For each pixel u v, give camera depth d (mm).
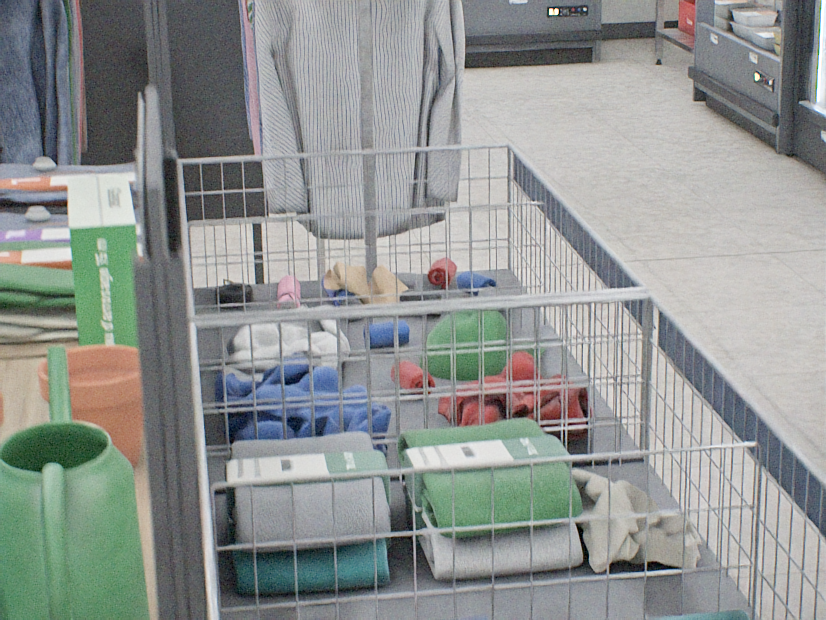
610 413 3170
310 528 2486
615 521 2562
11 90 3984
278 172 4119
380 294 3813
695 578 2533
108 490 1720
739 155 7557
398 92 4115
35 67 3983
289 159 4113
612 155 7606
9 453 1815
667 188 7014
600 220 6556
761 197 6843
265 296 3901
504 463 2267
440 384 3334
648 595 2485
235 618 2443
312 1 4036
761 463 2322
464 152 7721
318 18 4042
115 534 1726
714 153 7604
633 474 2901
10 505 1694
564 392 3086
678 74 9470
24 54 3942
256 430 2823
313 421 2833
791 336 5221
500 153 7687
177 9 5264
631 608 2448
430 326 3673
